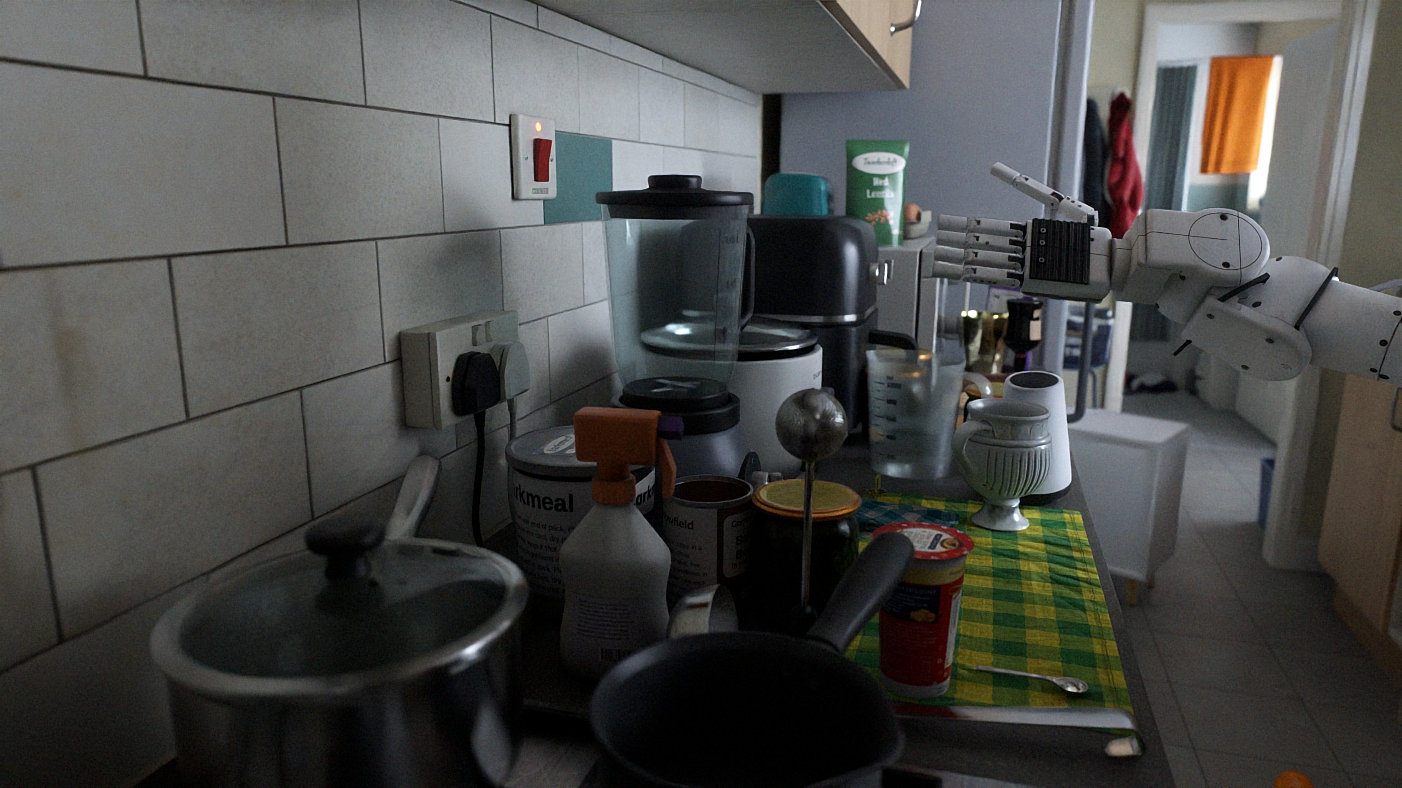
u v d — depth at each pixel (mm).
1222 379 5424
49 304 490
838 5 995
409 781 430
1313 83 4498
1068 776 571
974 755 592
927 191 1915
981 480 958
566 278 1095
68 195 495
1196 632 2716
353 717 411
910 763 583
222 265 599
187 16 561
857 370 1266
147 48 536
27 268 481
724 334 846
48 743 506
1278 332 850
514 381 866
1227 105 5611
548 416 1073
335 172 696
